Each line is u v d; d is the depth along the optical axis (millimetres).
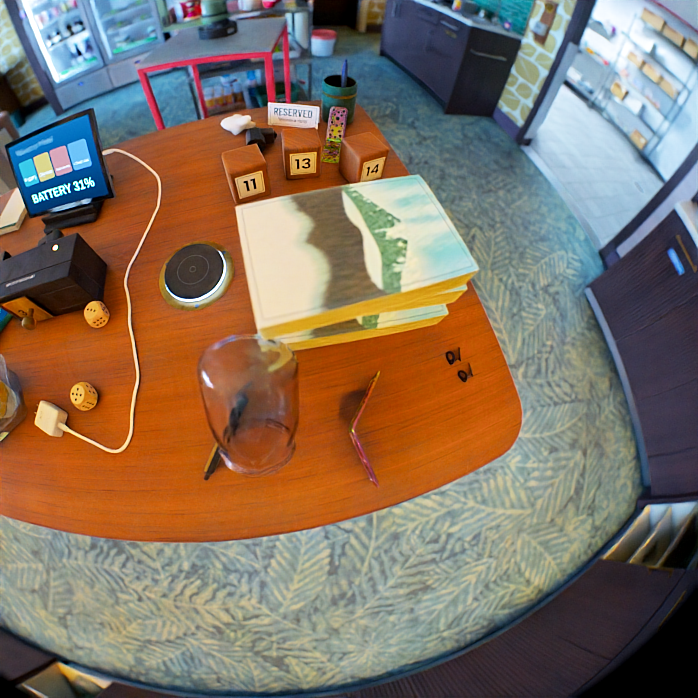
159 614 635
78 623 483
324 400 336
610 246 1418
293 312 239
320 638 622
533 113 1806
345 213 287
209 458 289
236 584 766
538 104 1714
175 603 682
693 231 527
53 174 419
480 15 1658
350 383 346
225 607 699
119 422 314
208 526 258
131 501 264
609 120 2944
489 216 1655
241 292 406
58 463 274
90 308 359
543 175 1914
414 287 249
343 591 754
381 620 661
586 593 374
